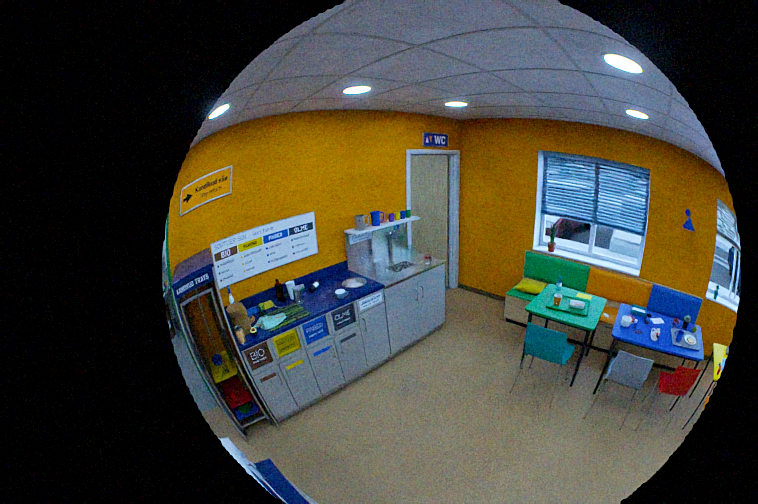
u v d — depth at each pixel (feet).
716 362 4.374
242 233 6.409
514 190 12.348
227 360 5.678
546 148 10.826
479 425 7.330
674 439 4.464
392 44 3.065
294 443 5.809
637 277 9.926
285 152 6.904
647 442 5.224
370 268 10.236
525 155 11.501
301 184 7.731
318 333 7.336
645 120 5.608
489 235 13.814
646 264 9.533
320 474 5.003
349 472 5.354
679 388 4.977
